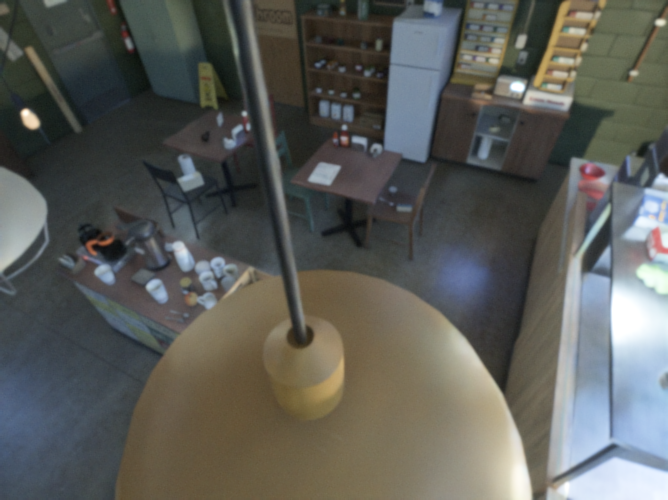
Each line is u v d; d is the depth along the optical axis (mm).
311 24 4574
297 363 209
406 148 4531
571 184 2788
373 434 243
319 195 4000
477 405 285
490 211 3966
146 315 2257
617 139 4014
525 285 3294
